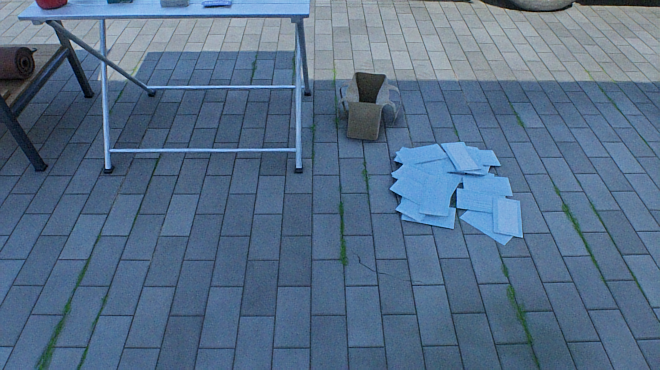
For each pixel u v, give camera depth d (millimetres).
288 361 1187
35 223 1525
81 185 1664
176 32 2590
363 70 2292
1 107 1484
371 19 2739
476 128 1946
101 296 1322
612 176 1730
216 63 2330
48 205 1587
